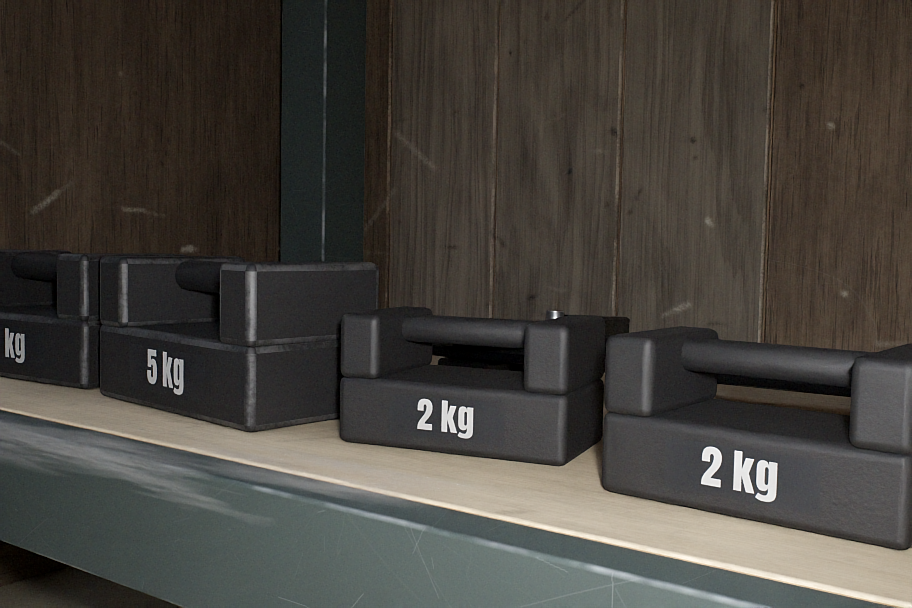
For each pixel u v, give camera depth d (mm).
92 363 583
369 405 438
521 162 992
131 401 536
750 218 855
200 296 576
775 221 842
